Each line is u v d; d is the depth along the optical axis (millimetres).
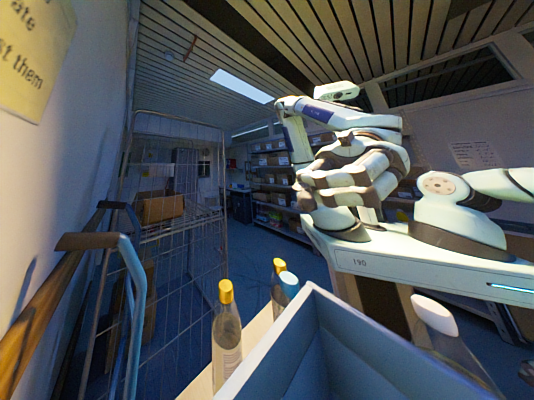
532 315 937
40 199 232
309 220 638
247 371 93
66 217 362
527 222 1114
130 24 1083
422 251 399
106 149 774
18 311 227
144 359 753
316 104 429
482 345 928
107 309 1182
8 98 140
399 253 392
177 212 932
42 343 353
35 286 267
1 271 175
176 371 657
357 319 127
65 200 336
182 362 741
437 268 361
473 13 1141
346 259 420
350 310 132
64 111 257
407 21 1200
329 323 142
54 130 236
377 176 170
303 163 582
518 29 1246
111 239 299
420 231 457
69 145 304
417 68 1694
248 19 1176
